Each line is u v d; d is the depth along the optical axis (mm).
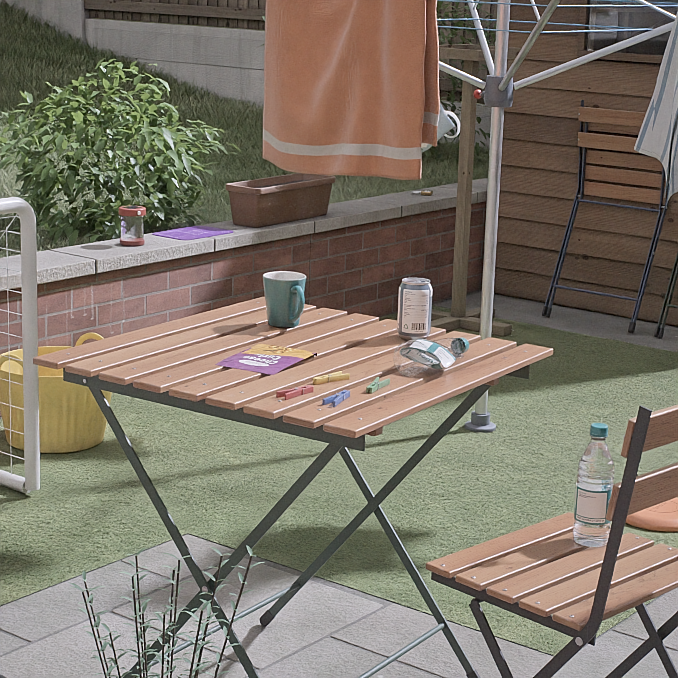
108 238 5920
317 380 2683
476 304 6736
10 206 3941
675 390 5455
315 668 3233
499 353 2983
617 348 6025
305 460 4572
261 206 5734
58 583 3631
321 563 3304
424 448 3103
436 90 3988
